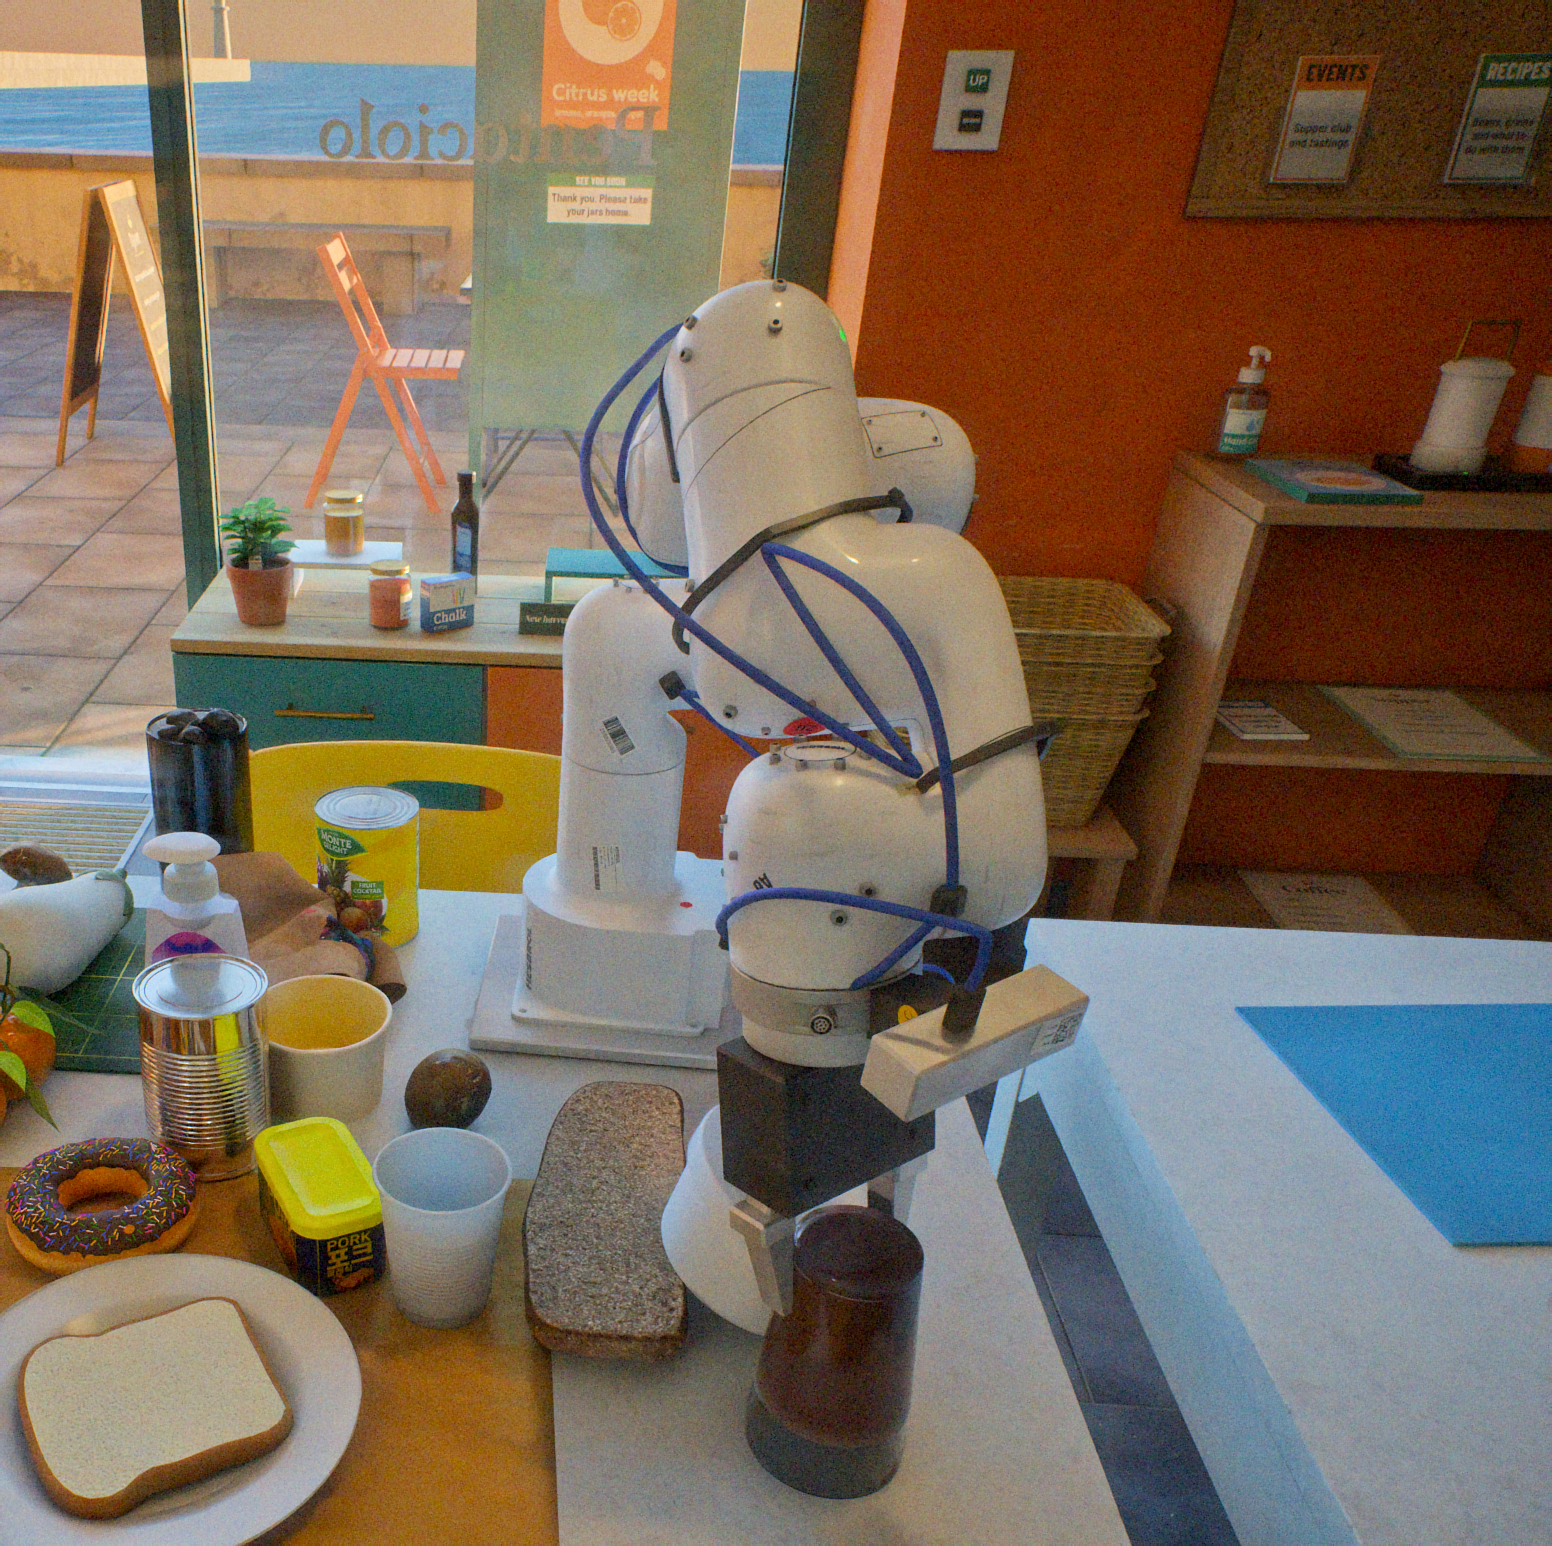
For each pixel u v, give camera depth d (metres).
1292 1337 0.802
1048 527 2.457
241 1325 0.761
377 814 1.101
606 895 1.002
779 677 0.610
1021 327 2.315
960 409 2.378
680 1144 0.880
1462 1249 0.866
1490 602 2.472
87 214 5.341
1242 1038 1.051
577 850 0.998
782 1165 0.630
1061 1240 2.016
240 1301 0.786
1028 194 2.227
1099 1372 1.812
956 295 2.298
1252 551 2.115
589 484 0.607
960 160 2.211
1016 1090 1.221
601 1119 0.901
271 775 1.402
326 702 2.618
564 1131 0.893
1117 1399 1.776
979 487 2.433
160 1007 0.852
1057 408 2.368
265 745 2.666
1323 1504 0.722
